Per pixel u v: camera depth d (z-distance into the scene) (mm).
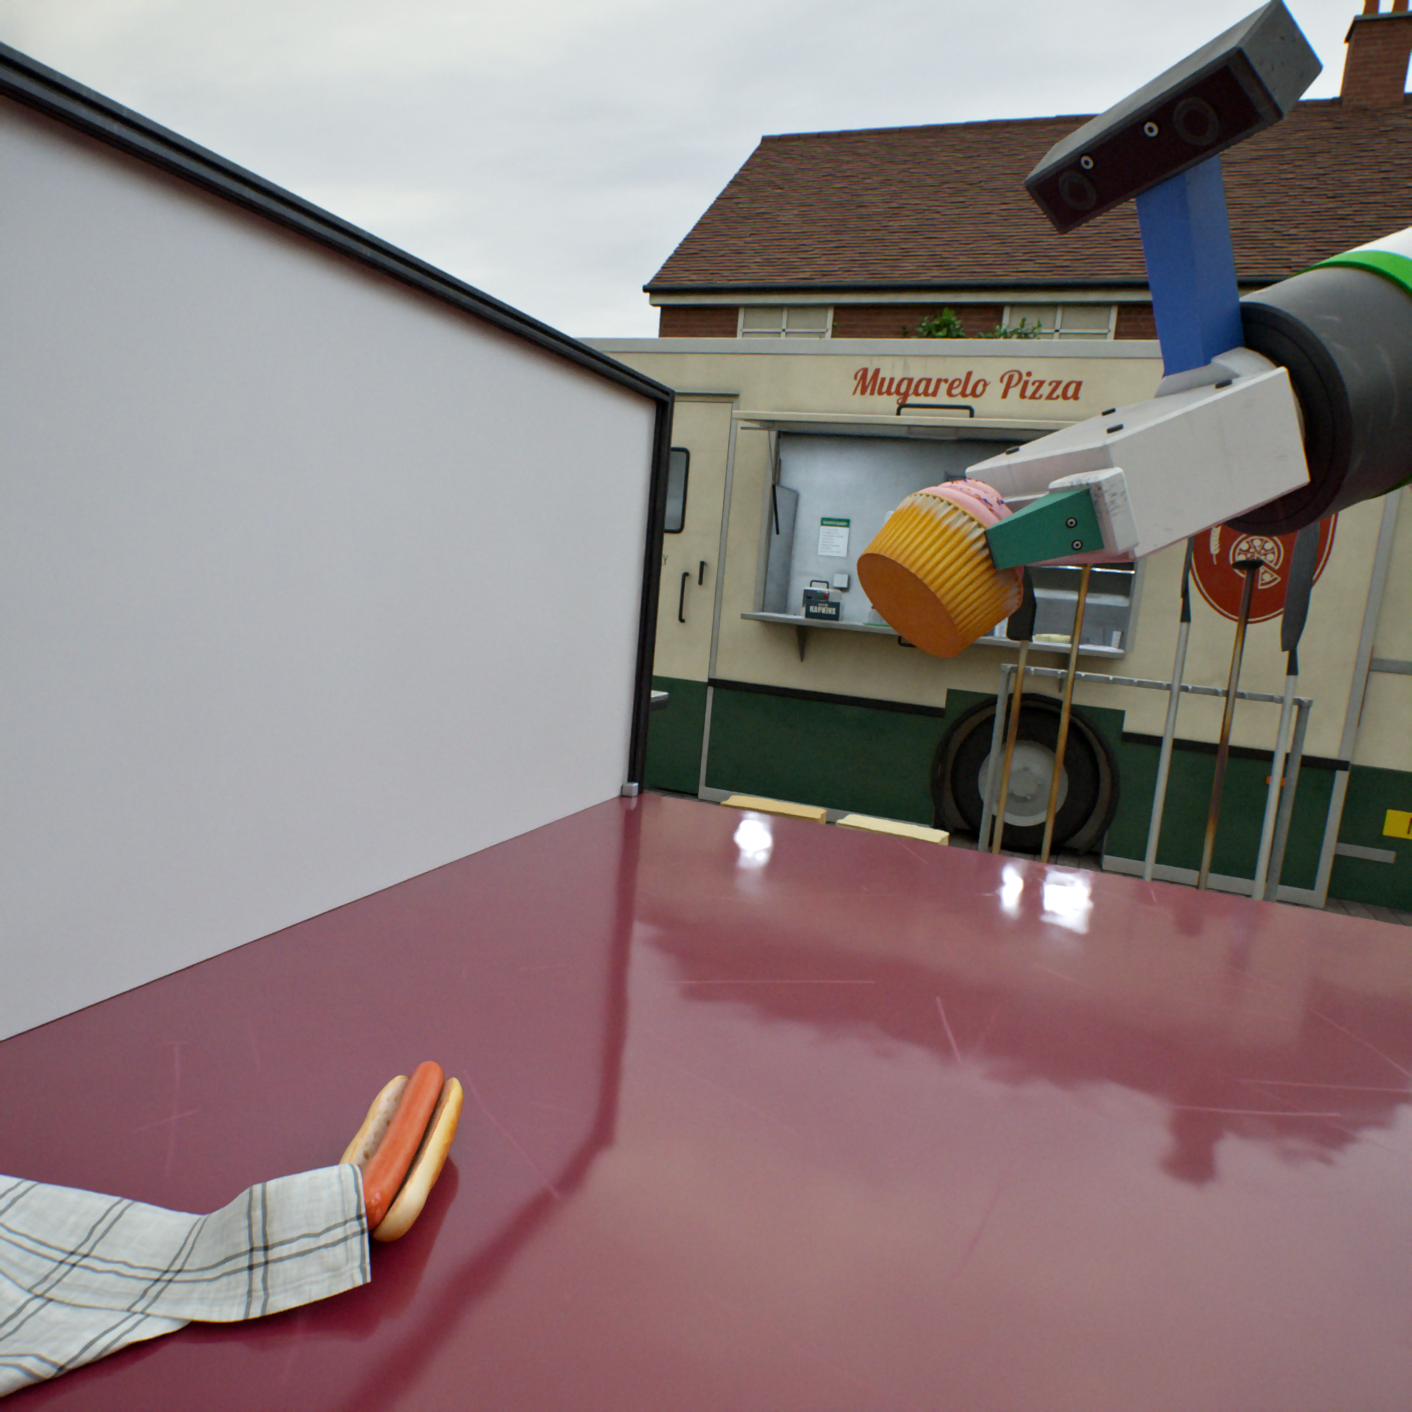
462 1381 412
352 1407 395
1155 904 1176
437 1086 570
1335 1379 457
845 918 1027
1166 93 367
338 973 788
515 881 1049
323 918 899
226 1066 637
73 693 657
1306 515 420
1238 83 344
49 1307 428
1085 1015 839
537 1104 626
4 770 621
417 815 1024
